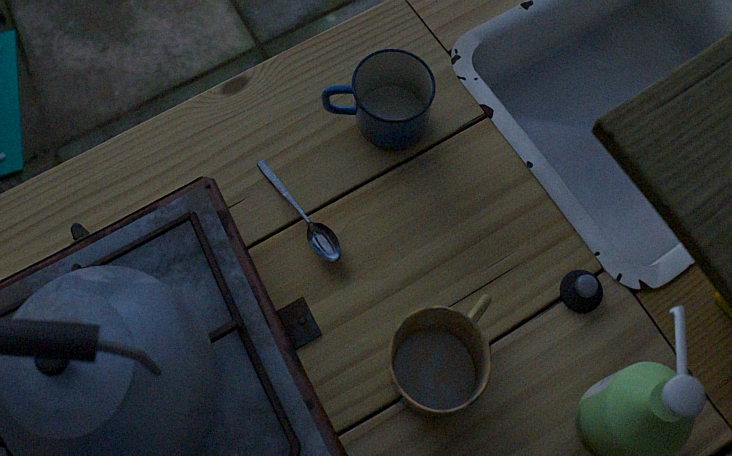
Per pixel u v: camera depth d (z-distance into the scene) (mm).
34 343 381
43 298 494
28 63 1984
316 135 794
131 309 499
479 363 609
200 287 632
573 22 921
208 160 793
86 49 1985
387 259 706
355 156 774
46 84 1932
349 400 635
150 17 2024
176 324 514
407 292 685
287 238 731
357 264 707
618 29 962
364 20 877
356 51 852
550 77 933
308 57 856
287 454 544
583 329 643
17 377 459
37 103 1902
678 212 419
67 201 785
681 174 433
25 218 779
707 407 581
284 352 593
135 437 458
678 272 656
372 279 697
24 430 454
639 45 943
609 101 902
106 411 444
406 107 797
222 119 821
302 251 721
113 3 2071
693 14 913
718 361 602
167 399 476
